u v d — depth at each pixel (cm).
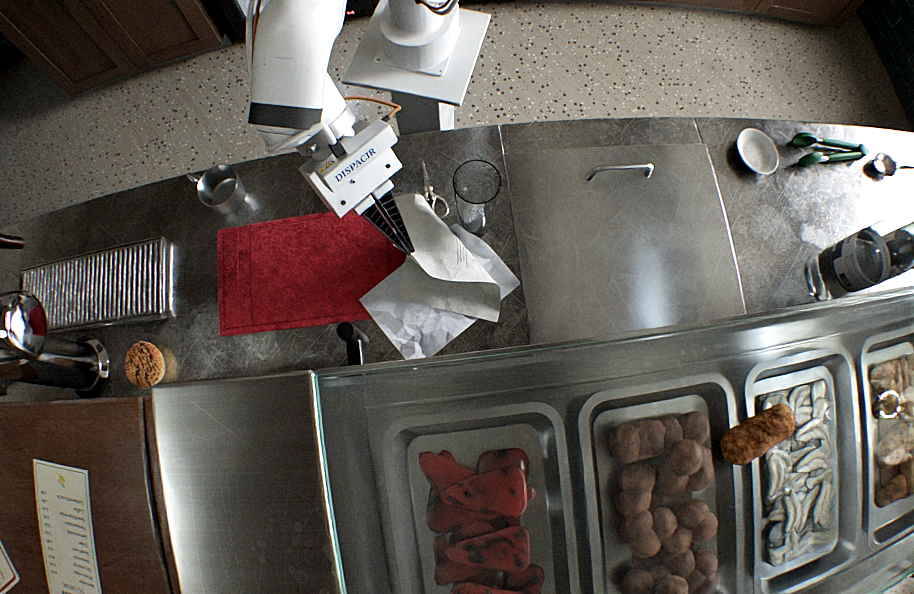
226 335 77.8
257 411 33.8
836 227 80.7
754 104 184.0
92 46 153.8
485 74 185.2
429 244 78.1
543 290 78.3
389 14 82.9
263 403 33.9
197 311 78.8
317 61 46.6
